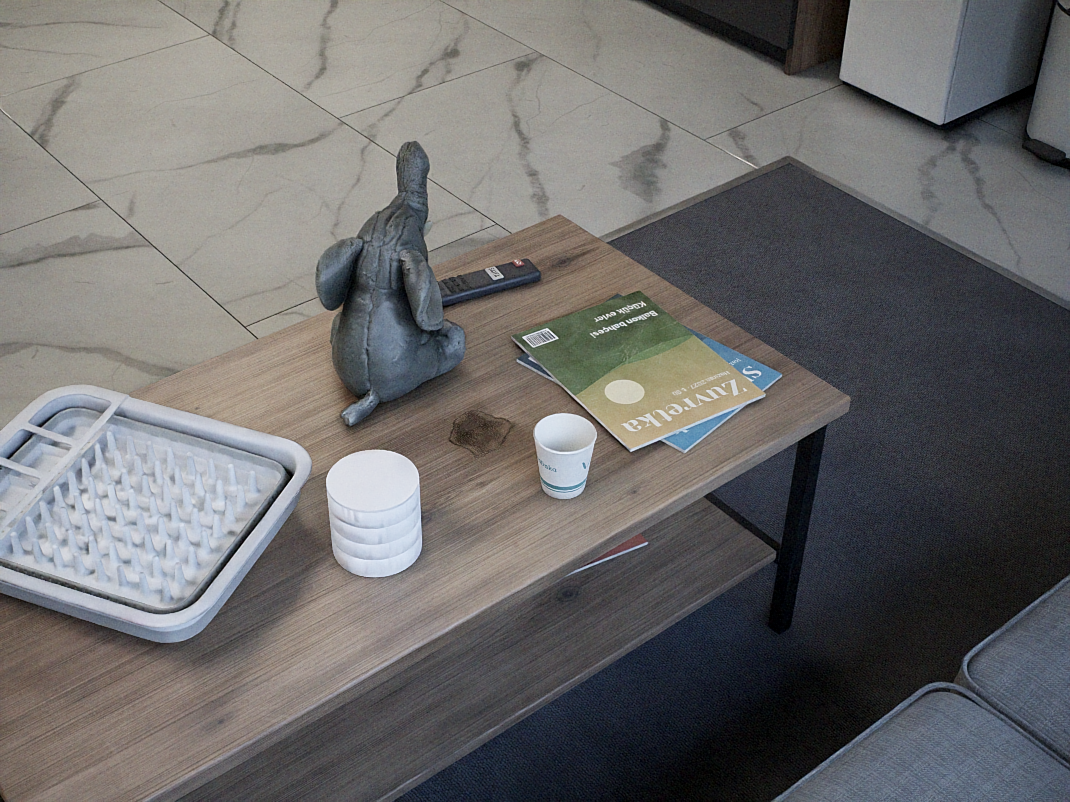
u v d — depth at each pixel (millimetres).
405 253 1747
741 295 2806
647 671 2052
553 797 1881
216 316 2736
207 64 3597
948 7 3169
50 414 1712
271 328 2707
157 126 3336
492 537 1641
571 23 3816
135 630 1471
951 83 3268
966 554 2247
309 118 3373
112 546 1523
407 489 1554
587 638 1888
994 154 3282
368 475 1571
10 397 2534
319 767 1719
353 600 1561
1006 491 2364
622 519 1668
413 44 3701
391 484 1560
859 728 1976
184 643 1509
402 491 1551
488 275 2033
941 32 3210
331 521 1575
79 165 3188
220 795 1685
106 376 2585
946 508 2329
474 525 1657
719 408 1816
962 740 1407
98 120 3357
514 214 3042
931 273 2877
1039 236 3003
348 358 1784
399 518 1548
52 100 3436
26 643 1505
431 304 1785
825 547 2255
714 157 3249
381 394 1798
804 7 3490
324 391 1849
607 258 2104
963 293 2822
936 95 3290
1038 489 2370
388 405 1828
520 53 3665
